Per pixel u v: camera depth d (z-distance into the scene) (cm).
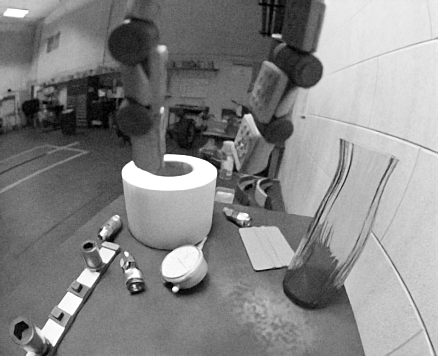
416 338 10.4
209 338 16.0
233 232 33.9
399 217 24.1
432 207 16.4
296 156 119.6
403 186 24.3
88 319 14.6
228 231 34.1
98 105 605.4
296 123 131.7
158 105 5.6
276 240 32.0
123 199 39.3
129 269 20.3
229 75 553.1
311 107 94.8
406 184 23.5
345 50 49.1
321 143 74.7
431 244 15.0
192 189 25.1
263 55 496.0
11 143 418.5
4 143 417.7
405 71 21.6
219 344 15.4
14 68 543.1
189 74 574.2
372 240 31.0
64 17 517.8
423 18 11.3
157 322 16.9
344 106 53.2
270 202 77.4
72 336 12.0
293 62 5.0
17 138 487.4
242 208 42.0
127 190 25.4
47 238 131.3
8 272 80.8
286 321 18.2
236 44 505.5
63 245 23.5
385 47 26.4
